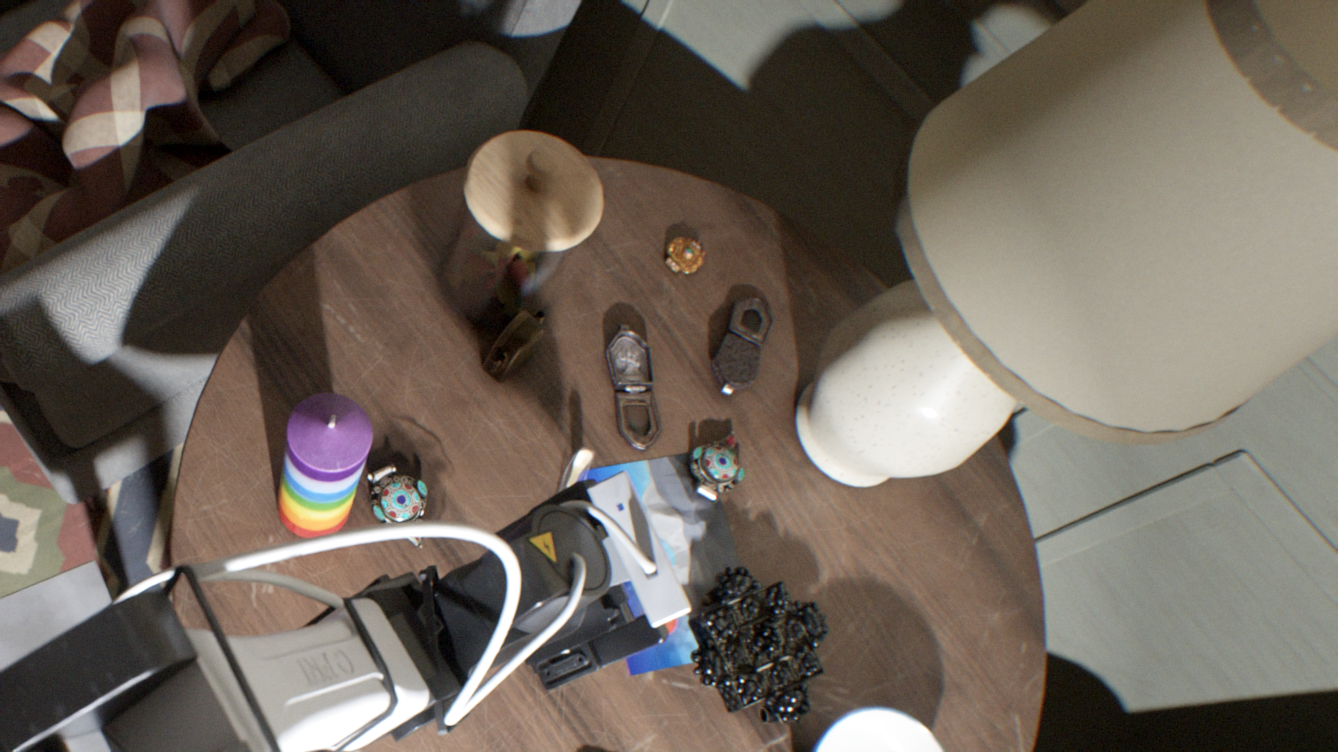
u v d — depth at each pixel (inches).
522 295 33.47
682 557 33.14
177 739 15.40
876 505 33.61
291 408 34.43
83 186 42.72
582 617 25.34
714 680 31.09
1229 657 34.30
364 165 41.13
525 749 31.69
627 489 23.01
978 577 32.98
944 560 33.13
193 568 15.56
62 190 47.43
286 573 33.07
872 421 29.31
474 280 35.62
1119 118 17.65
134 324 40.84
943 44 32.04
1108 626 38.62
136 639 14.43
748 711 31.92
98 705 14.53
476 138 42.85
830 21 35.19
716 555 33.16
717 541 33.27
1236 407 21.53
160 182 48.44
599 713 31.94
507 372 33.74
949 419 27.64
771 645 30.89
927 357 27.28
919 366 27.48
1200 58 16.33
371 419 34.33
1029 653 32.31
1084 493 36.62
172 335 45.71
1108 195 18.21
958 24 31.18
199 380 51.76
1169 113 16.91
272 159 40.41
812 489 33.74
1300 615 31.30
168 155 48.88
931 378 27.34
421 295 35.47
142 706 15.69
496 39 42.28
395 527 15.89
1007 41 29.58
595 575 21.36
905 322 27.81
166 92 43.16
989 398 27.13
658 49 44.12
